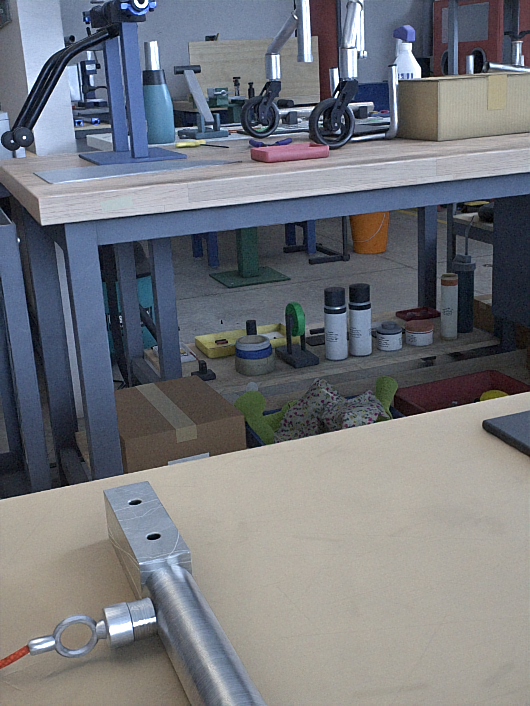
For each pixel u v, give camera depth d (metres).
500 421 0.532
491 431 0.528
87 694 0.327
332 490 0.472
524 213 2.327
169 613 0.339
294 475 0.491
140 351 2.860
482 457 0.500
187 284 4.706
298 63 4.814
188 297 4.438
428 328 2.745
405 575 0.391
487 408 0.568
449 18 3.020
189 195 1.454
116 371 3.401
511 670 0.327
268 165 1.622
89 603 0.383
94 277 1.475
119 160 1.786
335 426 1.996
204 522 0.446
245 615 0.369
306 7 2.084
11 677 0.339
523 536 0.417
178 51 6.533
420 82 1.898
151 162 1.761
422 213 3.106
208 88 4.407
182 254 5.473
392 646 0.344
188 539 0.431
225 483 0.487
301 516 0.447
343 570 0.397
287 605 0.374
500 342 2.789
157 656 0.346
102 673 0.338
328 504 0.457
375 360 2.647
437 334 2.859
